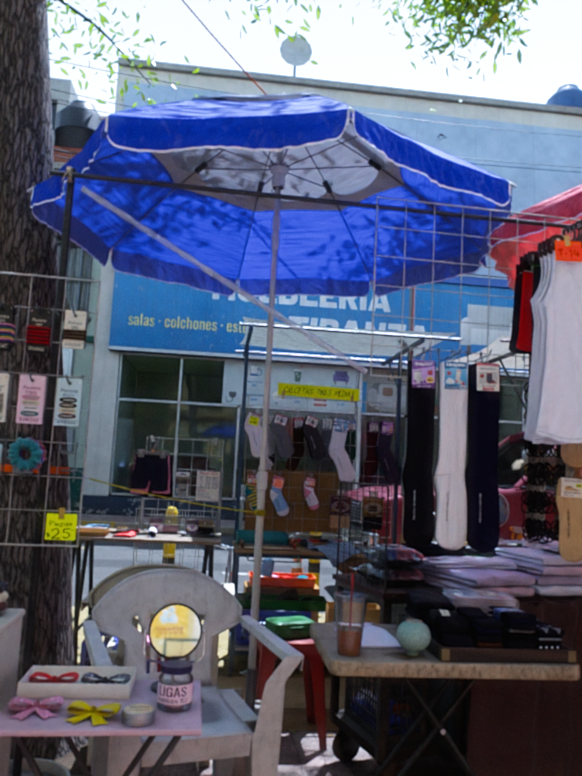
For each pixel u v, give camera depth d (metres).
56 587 2.894
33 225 2.955
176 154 3.092
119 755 1.911
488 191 2.392
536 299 2.117
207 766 2.763
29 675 1.783
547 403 2.028
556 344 2.058
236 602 2.608
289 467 4.594
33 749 2.738
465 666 1.999
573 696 2.688
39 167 2.992
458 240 3.260
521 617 2.082
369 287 3.833
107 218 3.215
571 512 2.182
